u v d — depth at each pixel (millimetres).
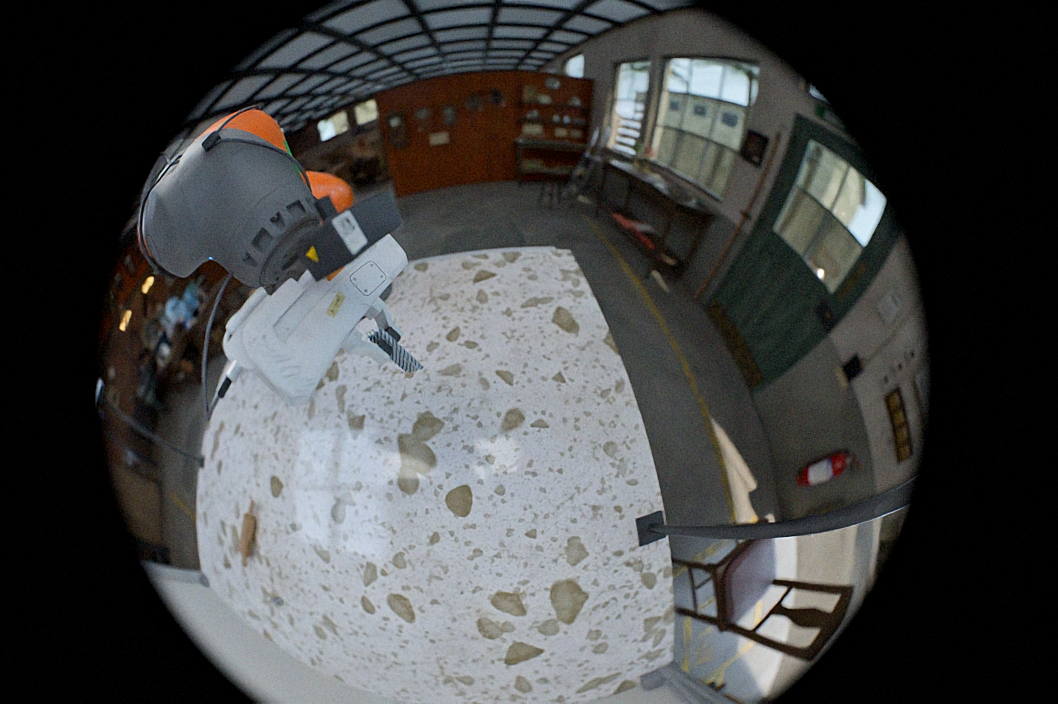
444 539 356
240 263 83
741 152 657
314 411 475
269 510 329
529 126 2574
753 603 321
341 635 203
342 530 343
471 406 488
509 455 438
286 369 115
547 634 256
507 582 317
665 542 333
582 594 298
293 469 395
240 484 342
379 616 255
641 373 1447
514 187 3291
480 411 482
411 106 1895
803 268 637
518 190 3192
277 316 111
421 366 231
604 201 3061
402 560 328
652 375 1439
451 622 268
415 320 612
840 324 432
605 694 144
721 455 1132
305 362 128
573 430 460
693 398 1346
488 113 2294
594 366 534
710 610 609
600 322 602
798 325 805
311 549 306
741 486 1005
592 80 1651
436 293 664
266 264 103
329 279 141
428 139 2547
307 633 173
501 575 324
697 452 1162
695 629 559
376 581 297
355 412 478
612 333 1612
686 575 790
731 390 1365
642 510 373
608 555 334
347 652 177
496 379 519
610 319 1680
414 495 395
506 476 418
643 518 355
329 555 309
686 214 1321
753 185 752
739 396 1336
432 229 2474
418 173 3091
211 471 329
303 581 257
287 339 118
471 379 519
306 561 287
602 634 245
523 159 3166
